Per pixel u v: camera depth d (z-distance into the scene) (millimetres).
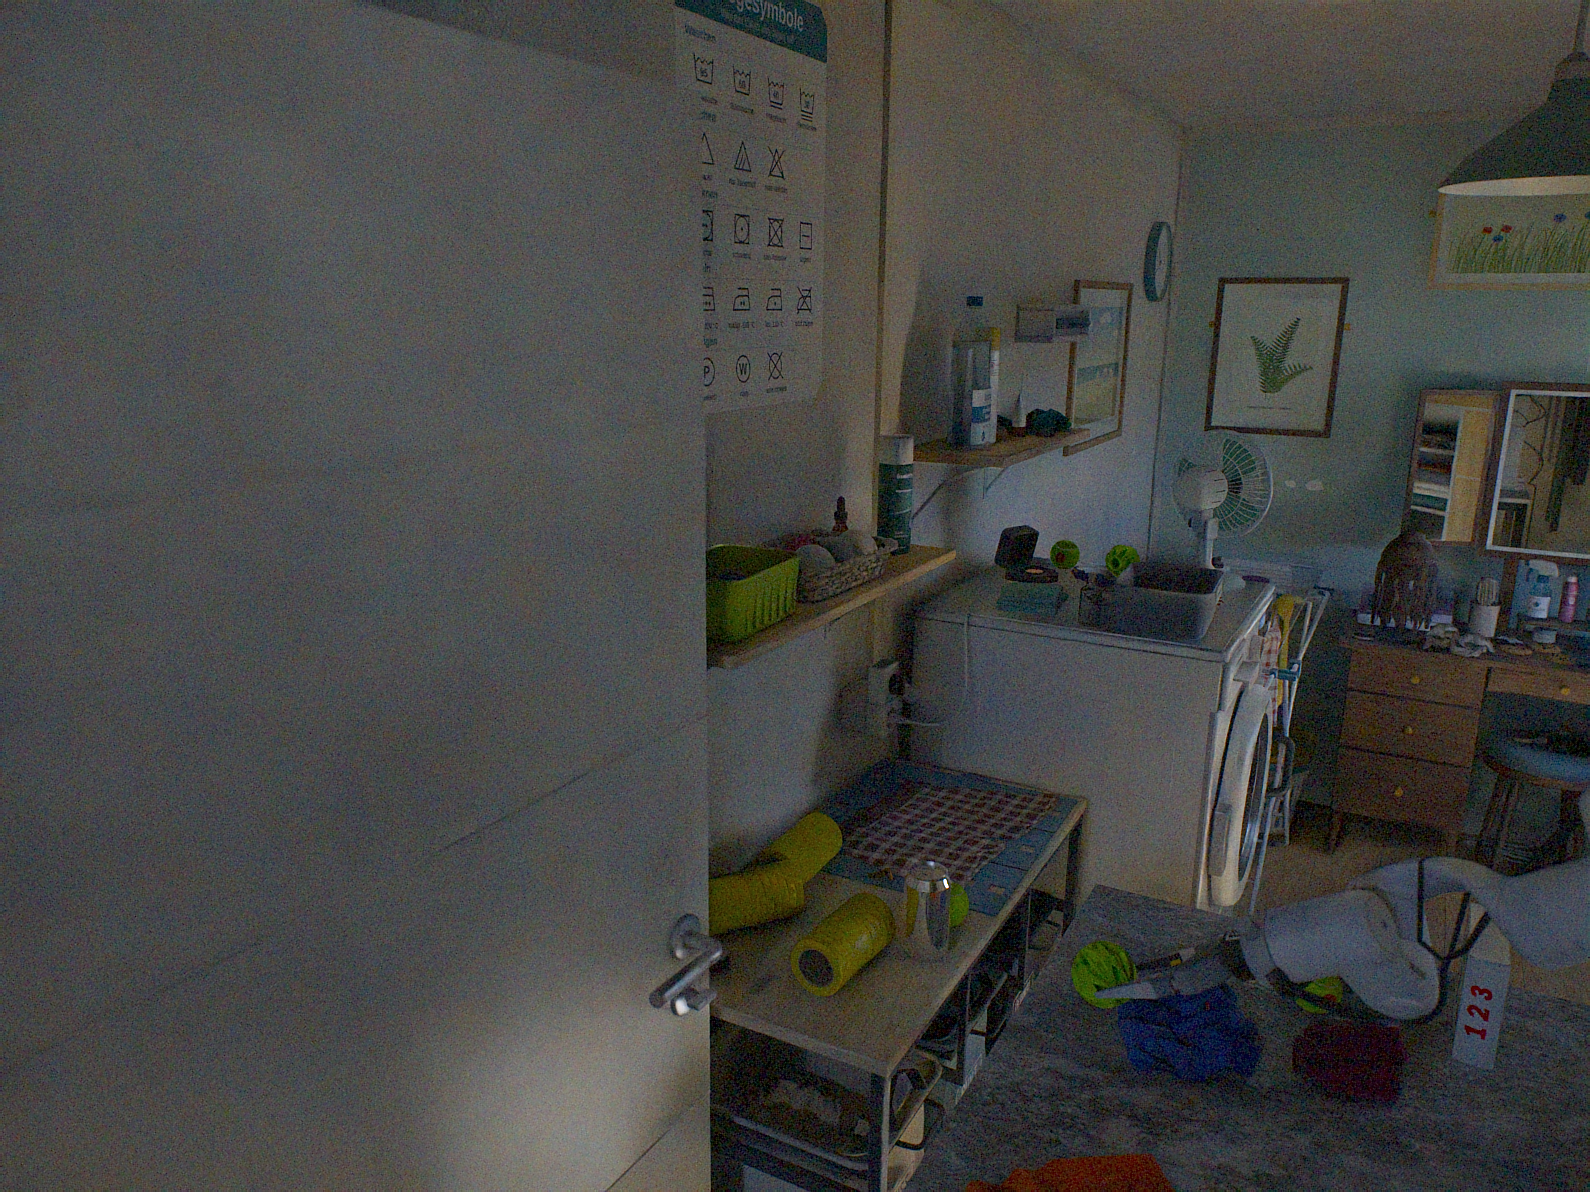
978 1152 1347
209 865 850
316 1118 967
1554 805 3951
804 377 1896
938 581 2553
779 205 1758
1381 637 3733
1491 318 3747
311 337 864
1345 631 3820
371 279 902
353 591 927
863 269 2040
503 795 1108
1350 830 4108
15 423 699
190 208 773
